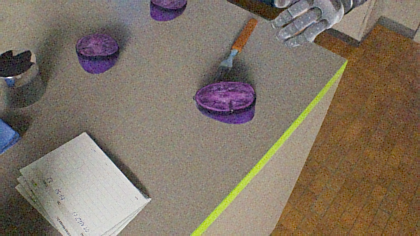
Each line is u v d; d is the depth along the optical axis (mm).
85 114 534
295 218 1243
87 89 574
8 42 648
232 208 508
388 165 1447
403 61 2024
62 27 696
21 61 510
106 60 584
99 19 727
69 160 465
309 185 1352
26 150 474
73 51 643
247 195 545
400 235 1205
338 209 1279
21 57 517
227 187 464
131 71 616
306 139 747
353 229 1220
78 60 601
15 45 643
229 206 486
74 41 665
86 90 572
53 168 453
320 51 708
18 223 394
